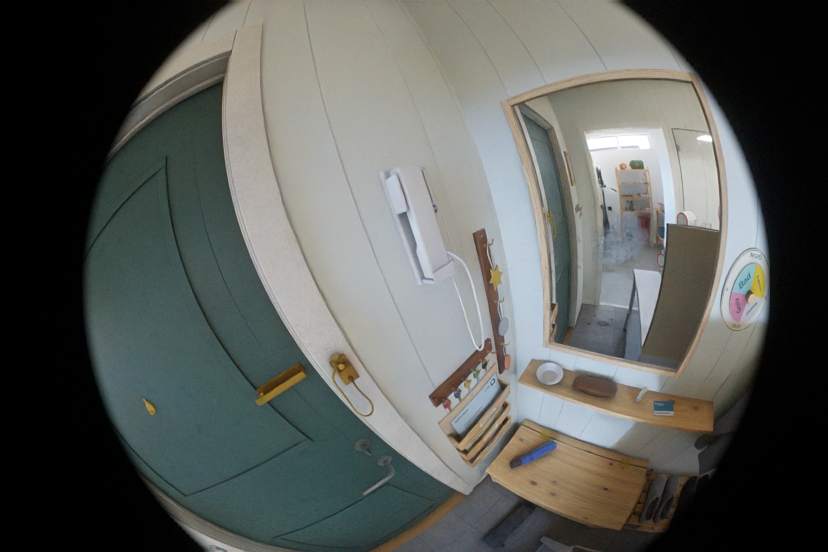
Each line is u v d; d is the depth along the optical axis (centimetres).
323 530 26.1
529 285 53.2
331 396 33.1
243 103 11.0
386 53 22.9
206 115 9.5
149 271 8.7
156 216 8.4
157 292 10.3
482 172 45.5
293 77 14.7
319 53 15.0
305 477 27.3
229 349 20.6
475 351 49.8
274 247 19.8
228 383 19.8
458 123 38.6
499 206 48.8
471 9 13.3
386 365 33.5
